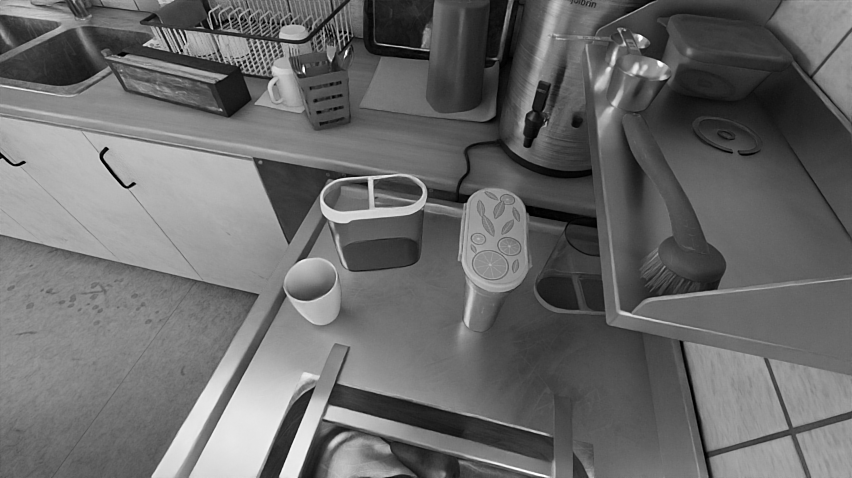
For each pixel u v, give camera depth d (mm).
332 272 589
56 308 1541
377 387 554
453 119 924
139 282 1632
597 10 545
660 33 519
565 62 617
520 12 1047
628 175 359
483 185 771
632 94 415
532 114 653
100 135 949
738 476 393
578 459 501
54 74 1185
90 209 1271
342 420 523
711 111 439
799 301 214
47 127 974
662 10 498
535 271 696
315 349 588
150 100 945
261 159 883
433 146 851
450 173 793
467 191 783
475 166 810
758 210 333
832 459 303
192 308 1559
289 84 892
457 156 830
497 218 547
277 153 827
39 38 1154
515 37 1100
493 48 1072
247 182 960
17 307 1538
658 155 339
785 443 347
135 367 1395
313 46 1122
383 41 1125
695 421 464
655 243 305
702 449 444
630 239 307
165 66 898
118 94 959
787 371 360
